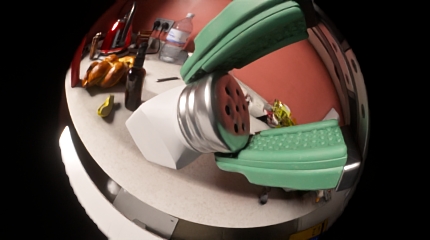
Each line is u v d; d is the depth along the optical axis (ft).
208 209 0.519
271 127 1.859
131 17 0.521
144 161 0.525
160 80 1.061
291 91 1.796
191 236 1.878
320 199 1.306
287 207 0.766
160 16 1.220
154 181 0.485
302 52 1.253
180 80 1.295
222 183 0.697
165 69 1.302
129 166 0.447
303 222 2.969
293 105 1.952
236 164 0.167
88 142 0.309
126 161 0.452
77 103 0.291
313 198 1.149
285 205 0.779
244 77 1.873
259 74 1.778
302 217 3.453
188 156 0.199
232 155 0.176
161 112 0.169
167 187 0.503
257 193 0.763
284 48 1.349
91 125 0.375
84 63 0.401
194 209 0.484
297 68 1.489
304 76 1.525
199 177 0.650
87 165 1.282
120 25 0.530
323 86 1.450
